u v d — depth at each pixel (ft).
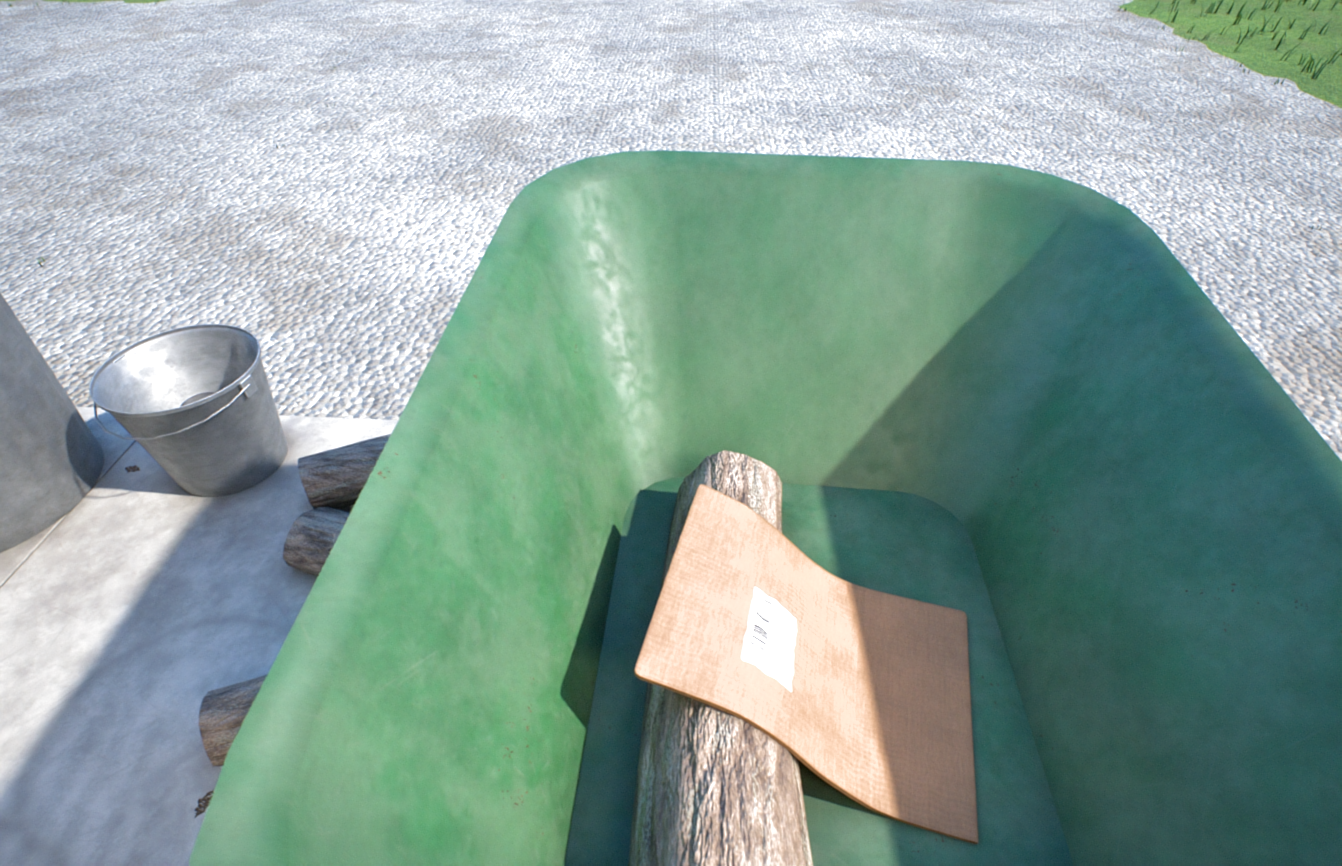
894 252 2.541
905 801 1.721
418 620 1.415
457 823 1.361
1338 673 1.323
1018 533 2.184
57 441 4.092
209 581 3.831
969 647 2.060
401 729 1.307
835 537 2.374
